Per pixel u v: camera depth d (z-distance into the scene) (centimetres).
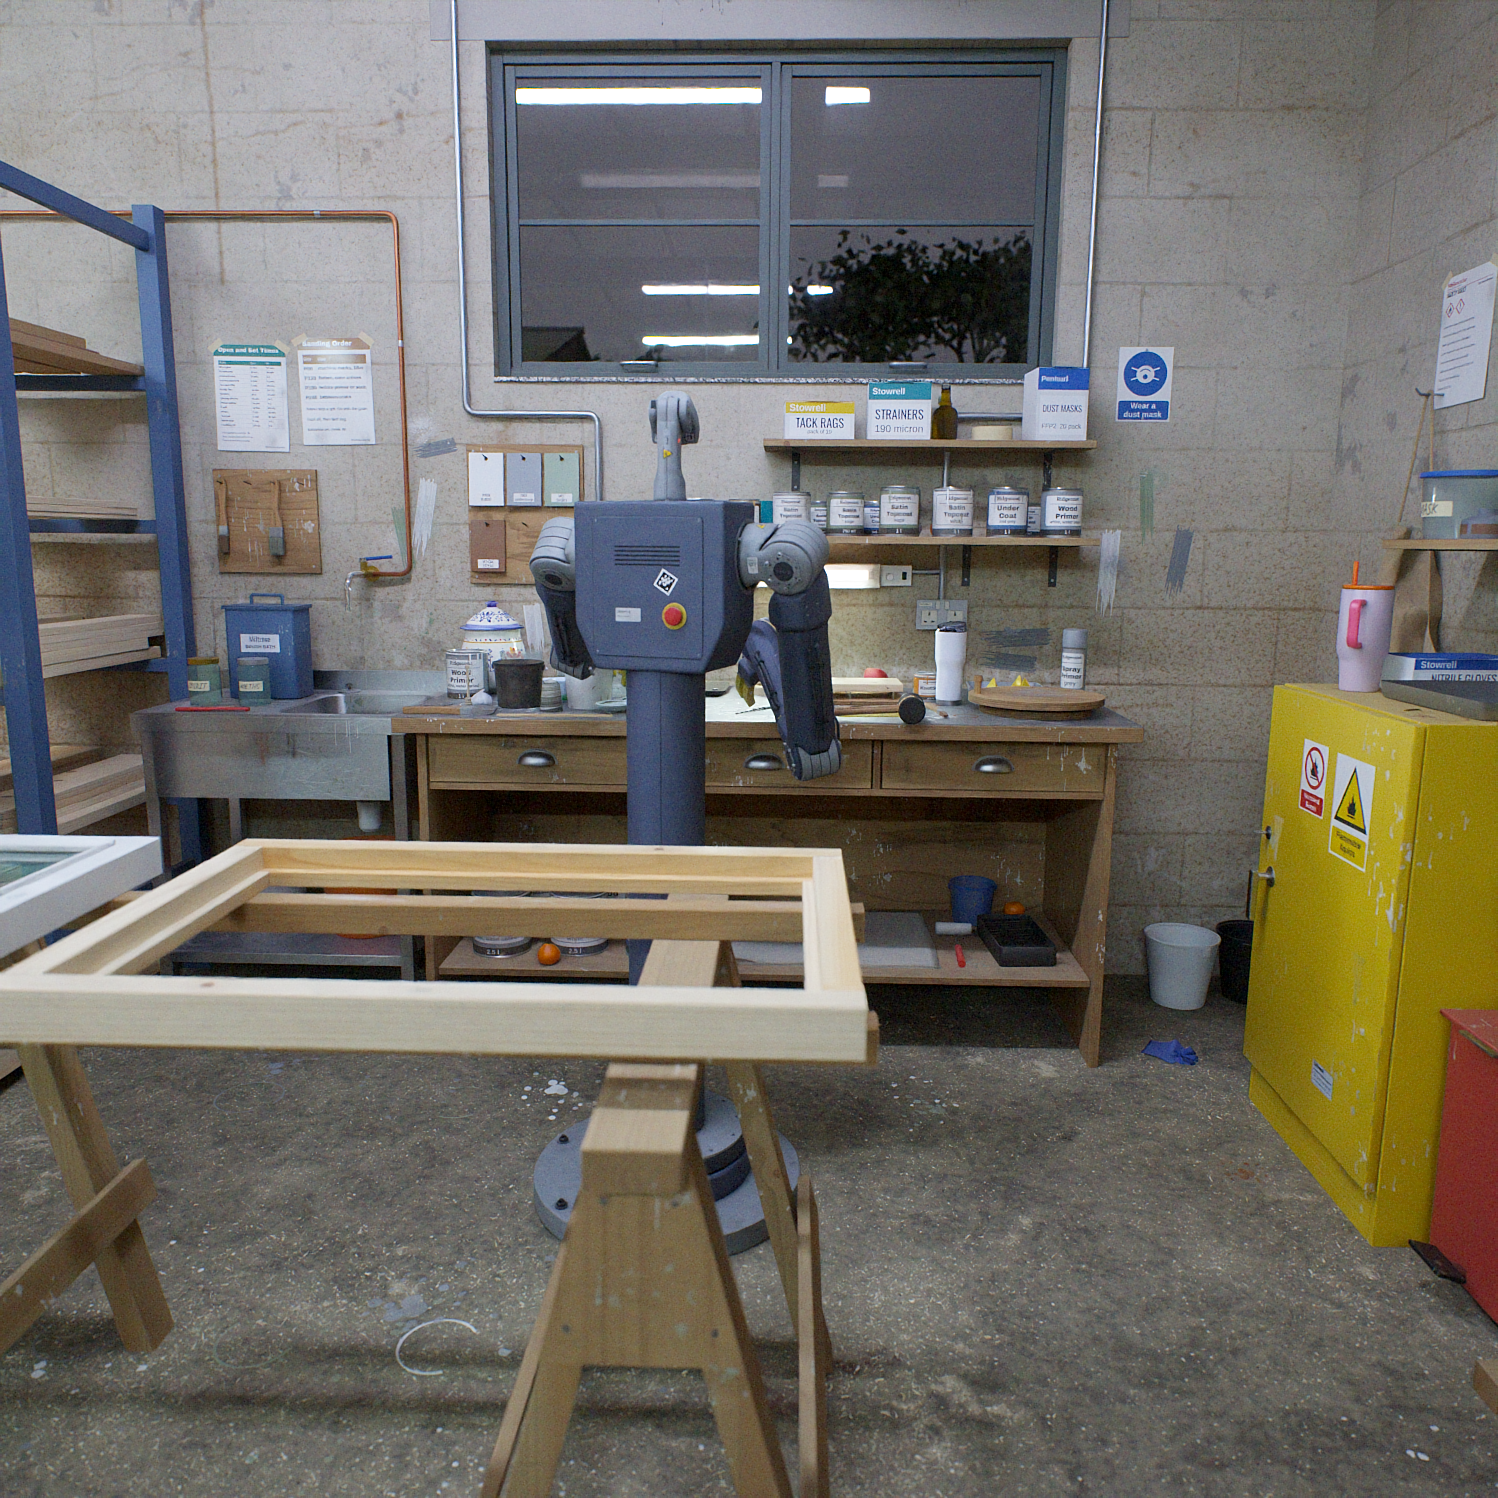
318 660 348.9
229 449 338.6
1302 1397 180.2
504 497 337.6
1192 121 315.6
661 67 324.0
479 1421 173.8
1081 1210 230.3
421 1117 265.0
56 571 347.0
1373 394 308.1
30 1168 242.2
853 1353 189.1
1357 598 242.0
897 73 322.2
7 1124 260.2
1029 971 298.3
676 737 214.6
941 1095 277.8
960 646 303.1
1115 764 279.7
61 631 297.4
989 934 311.4
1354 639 239.0
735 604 210.0
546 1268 210.5
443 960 302.1
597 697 294.0
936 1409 177.1
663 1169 107.1
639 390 332.5
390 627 346.5
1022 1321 197.3
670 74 324.2
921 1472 165.0
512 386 333.5
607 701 293.4
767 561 206.8
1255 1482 163.8
